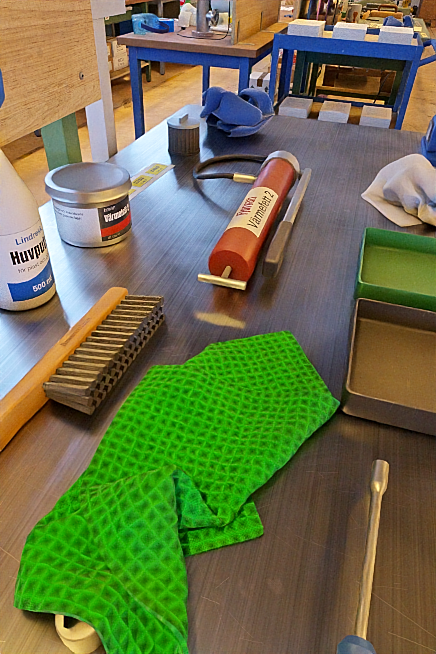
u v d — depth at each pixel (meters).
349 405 0.401
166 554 0.286
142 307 0.473
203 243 0.641
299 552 0.315
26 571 0.277
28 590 0.267
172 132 0.888
